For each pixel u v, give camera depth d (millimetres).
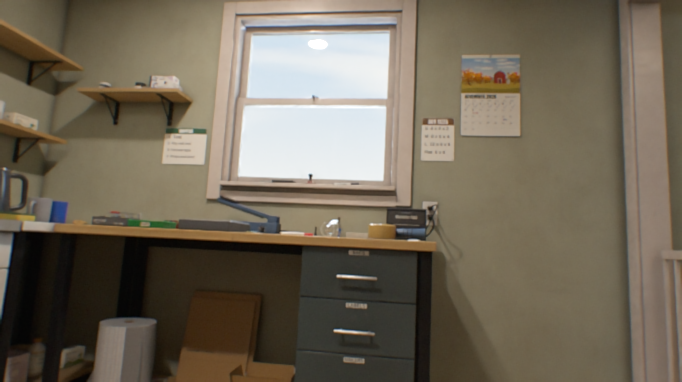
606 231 1958
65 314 1650
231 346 2024
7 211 1708
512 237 2008
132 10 2452
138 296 2120
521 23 2144
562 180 2014
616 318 1903
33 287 2237
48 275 2292
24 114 2246
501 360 1941
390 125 2201
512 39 2139
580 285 1941
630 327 1882
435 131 2122
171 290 2190
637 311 1803
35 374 1848
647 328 1774
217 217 2212
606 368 1881
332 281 1500
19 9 2197
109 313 2217
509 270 1990
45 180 2373
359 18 2274
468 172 2076
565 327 1925
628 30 1958
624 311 1903
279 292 2116
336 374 1455
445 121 2122
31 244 2259
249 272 2150
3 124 1946
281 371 1770
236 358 2002
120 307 2145
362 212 2117
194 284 2179
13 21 2165
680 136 1973
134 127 2347
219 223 1584
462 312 1991
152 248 2236
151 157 2308
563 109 2059
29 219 1574
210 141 2276
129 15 2450
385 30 2313
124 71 2403
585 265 1950
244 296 2119
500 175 2055
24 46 2093
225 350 2021
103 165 2339
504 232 2016
